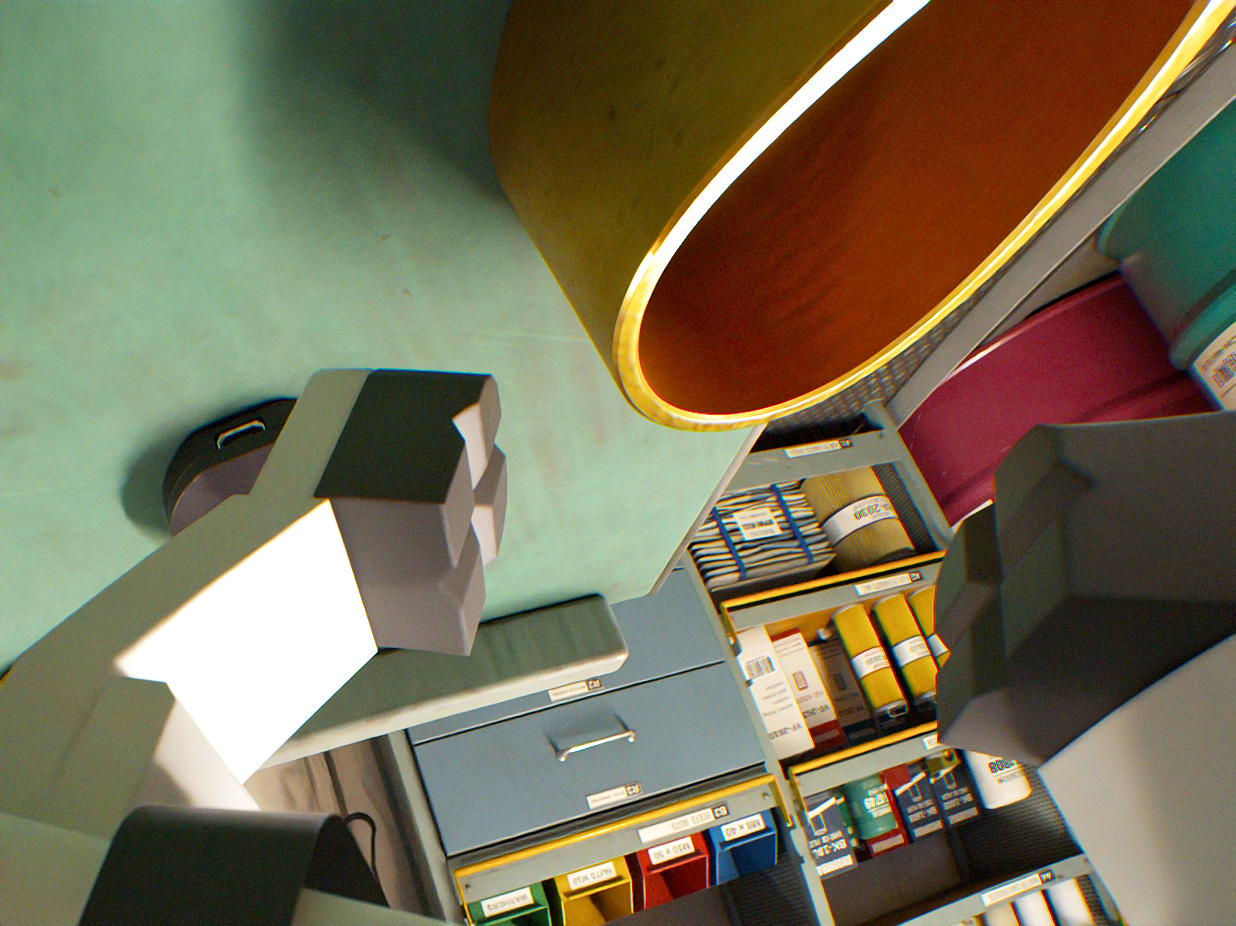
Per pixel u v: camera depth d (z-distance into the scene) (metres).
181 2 0.064
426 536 0.054
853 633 1.630
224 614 0.054
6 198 0.076
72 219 0.081
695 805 1.518
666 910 1.893
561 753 1.515
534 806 1.517
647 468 0.169
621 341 0.074
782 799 1.482
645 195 0.062
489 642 0.229
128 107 0.071
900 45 0.077
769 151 0.090
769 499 1.711
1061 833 1.519
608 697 1.551
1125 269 1.310
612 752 1.529
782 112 0.052
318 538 0.055
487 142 0.084
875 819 1.530
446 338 0.117
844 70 0.051
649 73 0.059
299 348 0.112
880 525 1.649
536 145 0.073
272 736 0.067
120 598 0.053
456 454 0.053
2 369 0.100
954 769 1.741
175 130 0.074
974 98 0.072
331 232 0.092
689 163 0.057
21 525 0.134
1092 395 1.440
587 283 0.074
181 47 0.067
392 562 0.058
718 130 0.055
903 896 1.857
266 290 0.100
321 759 1.962
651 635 1.572
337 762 2.010
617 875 1.516
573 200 0.070
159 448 0.126
